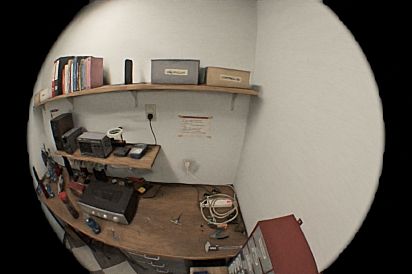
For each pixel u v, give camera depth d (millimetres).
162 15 679
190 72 662
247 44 792
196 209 967
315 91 354
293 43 423
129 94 884
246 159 985
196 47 793
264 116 736
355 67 168
